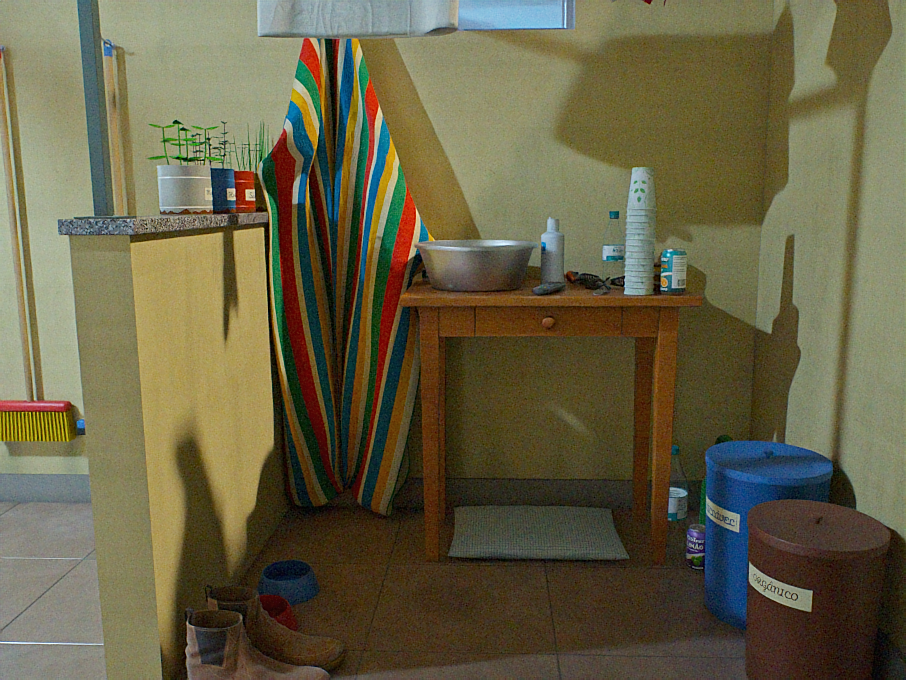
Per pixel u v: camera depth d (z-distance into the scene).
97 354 1.573
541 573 2.240
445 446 2.583
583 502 2.705
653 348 2.488
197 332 1.881
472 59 2.493
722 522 1.939
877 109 1.772
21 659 1.832
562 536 2.340
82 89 2.562
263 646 1.769
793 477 1.838
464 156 2.543
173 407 1.741
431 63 2.500
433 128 2.533
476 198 2.563
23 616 2.022
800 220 2.216
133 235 1.546
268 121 2.552
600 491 2.696
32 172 2.614
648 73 2.476
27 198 2.629
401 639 1.906
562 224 2.565
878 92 1.768
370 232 2.427
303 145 2.395
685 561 2.308
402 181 2.452
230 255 2.116
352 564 2.302
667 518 2.259
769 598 1.640
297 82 2.365
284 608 2.008
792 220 2.276
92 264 1.543
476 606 2.059
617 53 2.470
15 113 2.584
